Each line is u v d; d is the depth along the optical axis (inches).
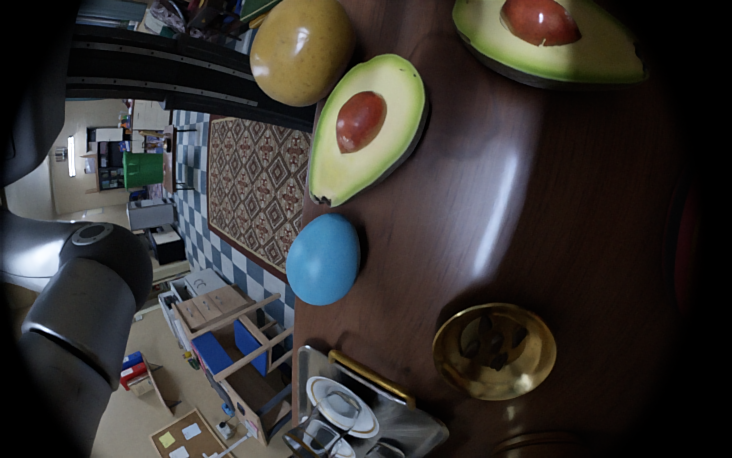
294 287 6.04
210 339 45.12
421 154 5.58
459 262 5.57
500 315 4.91
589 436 3.17
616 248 3.11
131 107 87.58
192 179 99.06
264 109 19.58
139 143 184.54
